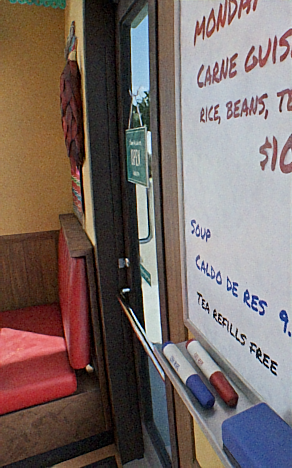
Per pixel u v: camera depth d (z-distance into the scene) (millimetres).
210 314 464
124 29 1279
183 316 548
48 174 2263
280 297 322
